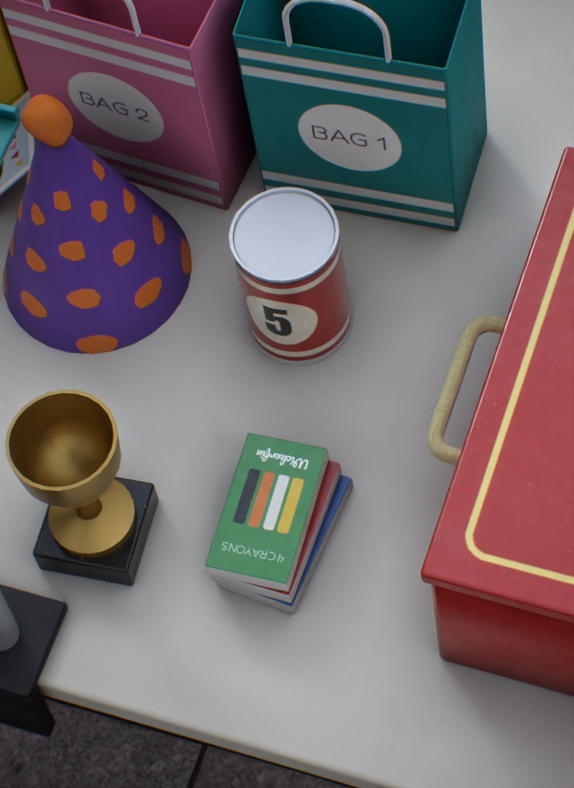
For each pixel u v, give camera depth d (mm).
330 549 1359
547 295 1285
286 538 1326
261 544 1326
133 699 1327
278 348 1410
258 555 1323
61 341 1442
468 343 1331
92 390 1431
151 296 1433
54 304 1424
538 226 1309
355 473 1382
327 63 1337
